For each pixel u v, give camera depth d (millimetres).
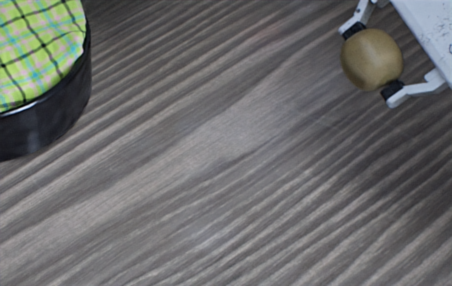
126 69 839
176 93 811
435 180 720
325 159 743
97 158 757
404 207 701
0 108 719
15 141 738
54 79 749
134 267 672
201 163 746
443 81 591
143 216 708
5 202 726
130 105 802
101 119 791
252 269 666
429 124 766
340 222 694
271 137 764
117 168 747
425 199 706
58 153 763
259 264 669
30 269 676
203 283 659
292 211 704
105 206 718
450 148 744
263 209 707
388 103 618
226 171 738
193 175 737
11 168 753
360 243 678
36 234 700
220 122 781
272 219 699
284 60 836
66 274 671
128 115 793
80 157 759
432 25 586
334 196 713
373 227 688
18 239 698
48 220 710
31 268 677
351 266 663
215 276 663
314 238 684
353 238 682
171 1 912
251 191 721
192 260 674
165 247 685
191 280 661
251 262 670
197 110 793
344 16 880
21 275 672
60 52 749
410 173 727
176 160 750
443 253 667
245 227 695
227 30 873
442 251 669
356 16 626
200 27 879
